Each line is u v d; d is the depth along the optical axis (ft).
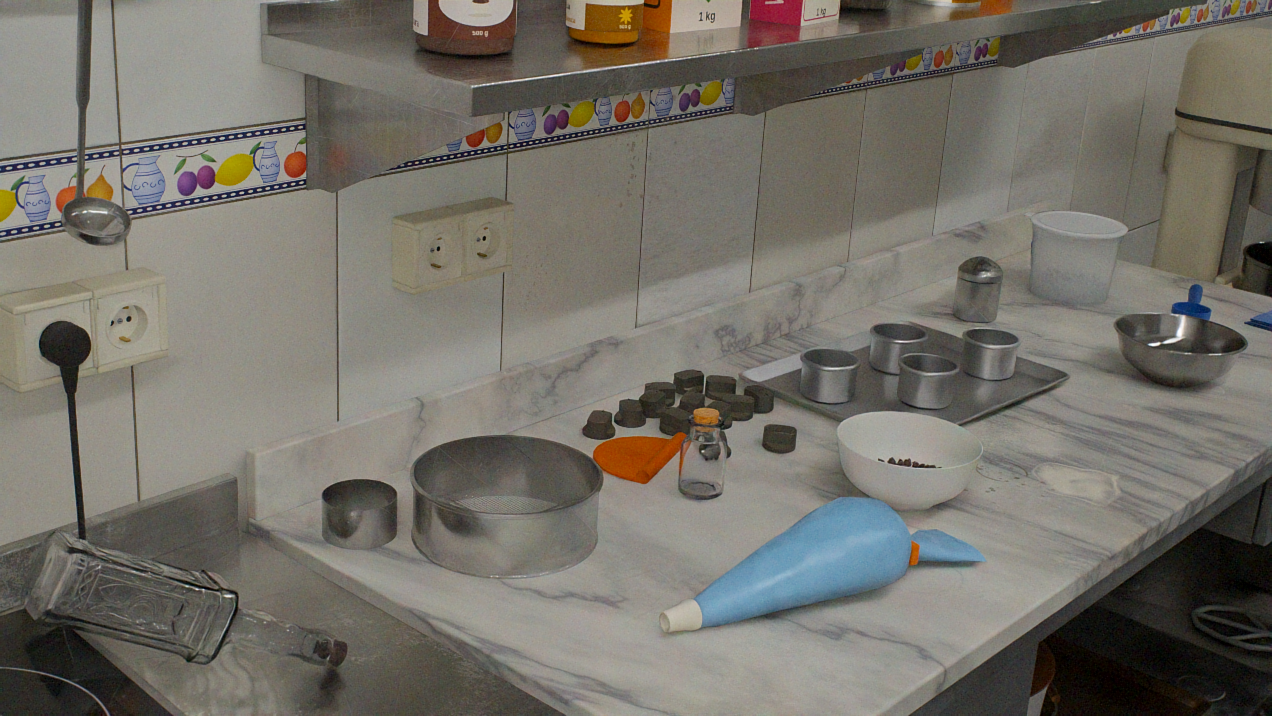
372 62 4.875
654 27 5.800
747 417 6.790
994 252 9.338
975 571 5.616
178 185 5.153
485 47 5.022
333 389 5.891
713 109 7.145
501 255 6.193
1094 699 9.019
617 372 6.964
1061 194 10.038
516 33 5.538
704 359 7.431
